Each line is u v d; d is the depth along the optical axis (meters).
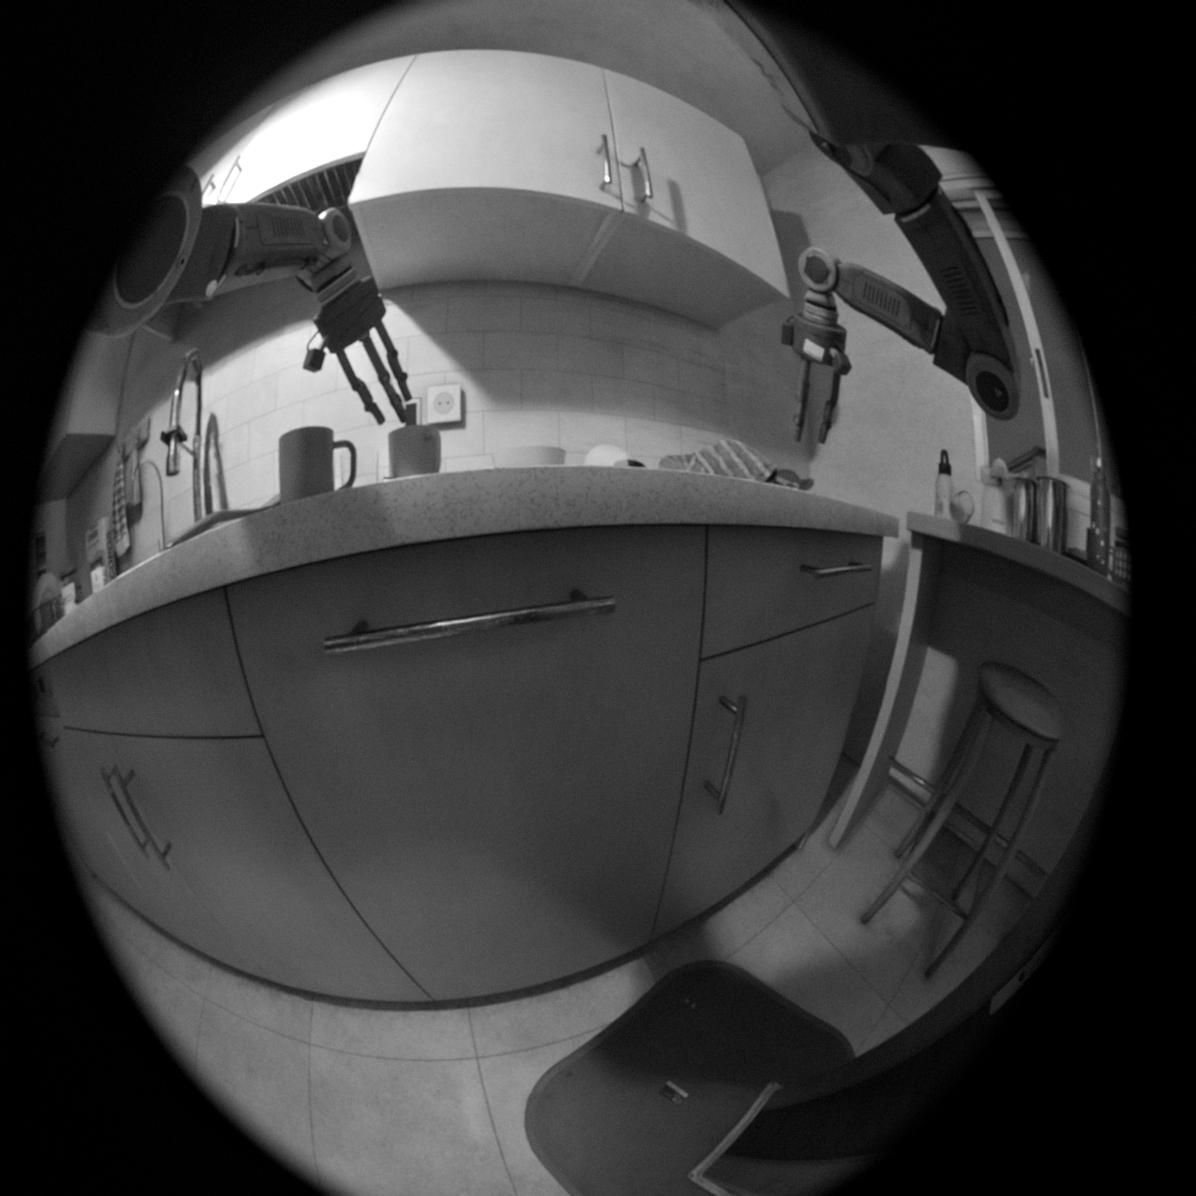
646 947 0.599
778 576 0.384
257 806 0.214
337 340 0.267
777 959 0.477
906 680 0.595
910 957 0.264
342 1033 0.268
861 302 0.231
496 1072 0.307
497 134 0.256
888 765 0.776
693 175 0.390
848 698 0.587
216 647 0.175
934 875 0.412
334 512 0.174
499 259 0.542
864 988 0.285
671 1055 0.236
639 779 0.376
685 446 0.919
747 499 0.287
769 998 0.276
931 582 0.566
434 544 0.241
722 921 0.624
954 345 0.129
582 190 0.357
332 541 0.178
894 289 0.170
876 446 0.813
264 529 0.154
